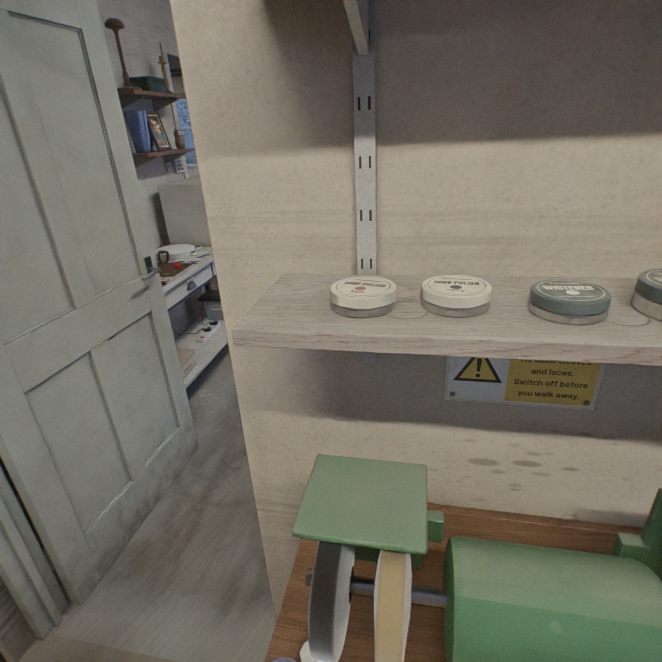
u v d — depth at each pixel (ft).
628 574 1.448
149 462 6.357
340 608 1.529
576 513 2.343
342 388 2.294
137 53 8.713
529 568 1.481
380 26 1.577
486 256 1.854
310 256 2.011
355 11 1.320
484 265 1.872
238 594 5.248
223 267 2.125
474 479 2.380
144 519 6.300
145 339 6.172
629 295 1.561
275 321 1.515
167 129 9.828
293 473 2.633
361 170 1.754
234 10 1.646
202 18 1.679
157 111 9.004
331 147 1.789
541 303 1.403
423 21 1.546
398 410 2.284
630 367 1.938
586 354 1.267
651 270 1.482
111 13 7.959
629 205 1.666
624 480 2.195
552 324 1.379
